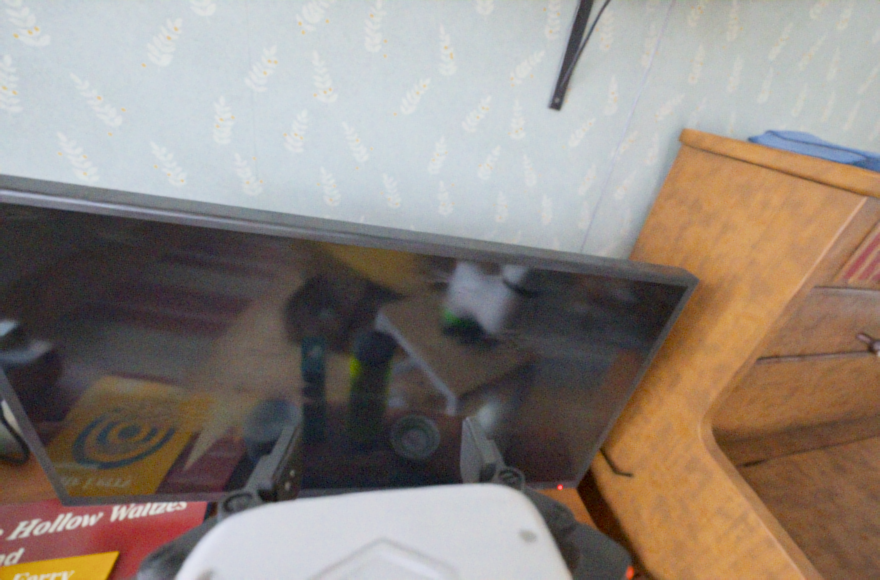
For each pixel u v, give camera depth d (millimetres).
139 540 488
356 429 472
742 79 607
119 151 418
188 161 442
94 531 486
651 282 424
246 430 442
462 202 575
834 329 578
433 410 477
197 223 311
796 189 462
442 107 494
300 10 400
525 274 391
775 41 588
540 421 524
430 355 428
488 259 374
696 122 624
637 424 683
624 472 708
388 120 483
